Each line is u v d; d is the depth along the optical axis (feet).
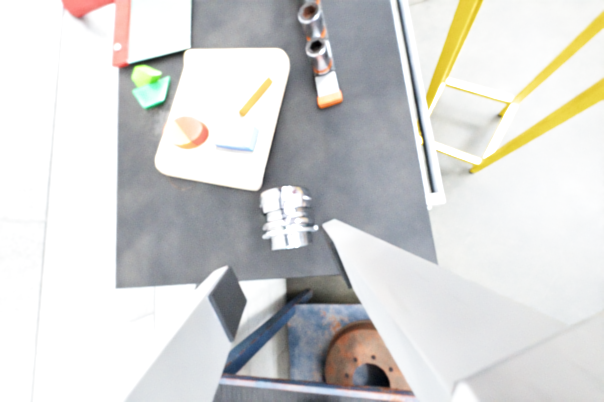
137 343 1.687
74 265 1.388
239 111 1.035
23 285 1.183
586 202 3.329
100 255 1.522
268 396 1.573
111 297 1.558
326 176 0.992
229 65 1.145
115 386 0.176
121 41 1.336
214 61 1.164
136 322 1.695
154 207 1.214
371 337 2.752
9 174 1.178
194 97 1.173
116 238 1.258
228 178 1.048
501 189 3.616
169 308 1.965
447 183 3.822
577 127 3.454
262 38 1.156
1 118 1.172
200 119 1.134
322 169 1.000
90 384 1.401
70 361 1.325
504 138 3.683
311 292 4.124
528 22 3.777
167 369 0.198
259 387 1.597
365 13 1.029
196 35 1.271
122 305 1.617
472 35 3.977
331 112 1.019
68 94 1.449
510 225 3.534
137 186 1.260
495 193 3.631
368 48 1.007
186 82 1.205
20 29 1.272
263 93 1.066
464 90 3.547
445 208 3.789
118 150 1.327
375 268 0.188
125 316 1.629
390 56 0.978
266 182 1.062
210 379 0.245
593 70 3.481
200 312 0.276
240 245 1.061
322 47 0.895
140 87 1.189
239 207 1.084
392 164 0.927
